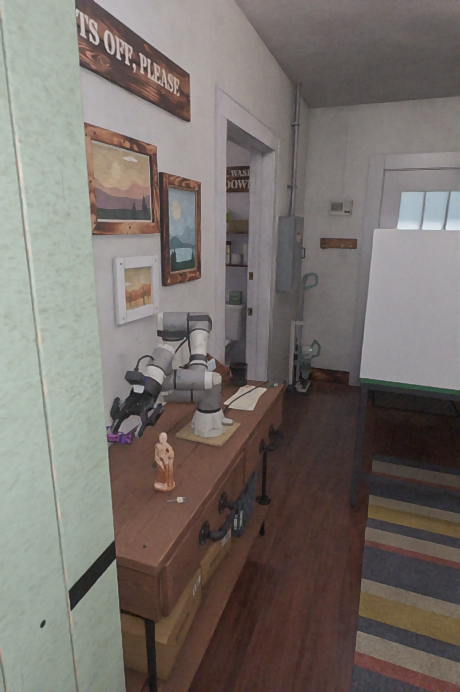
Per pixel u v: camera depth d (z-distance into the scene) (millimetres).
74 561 533
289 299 3854
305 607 1769
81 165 472
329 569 1968
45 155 423
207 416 1464
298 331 4357
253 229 3047
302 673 1507
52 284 449
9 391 411
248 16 2163
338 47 2519
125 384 1476
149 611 990
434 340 2018
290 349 4056
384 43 2457
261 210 2993
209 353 2176
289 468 2792
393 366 2117
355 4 2035
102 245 1281
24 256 412
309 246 4108
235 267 4425
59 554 505
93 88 1174
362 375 2184
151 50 1387
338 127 3766
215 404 1464
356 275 4022
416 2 2010
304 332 4337
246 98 2298
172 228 1658
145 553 956
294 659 1555
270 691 1447
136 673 1296
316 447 3064
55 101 428
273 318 3366
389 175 3719
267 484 2615
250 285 3159
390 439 3194
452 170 3547
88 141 1149
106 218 1272
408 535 2188
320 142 3848
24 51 387
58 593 511
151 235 1535
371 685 1467
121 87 1288
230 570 1690
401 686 1465
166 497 1155
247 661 1546
